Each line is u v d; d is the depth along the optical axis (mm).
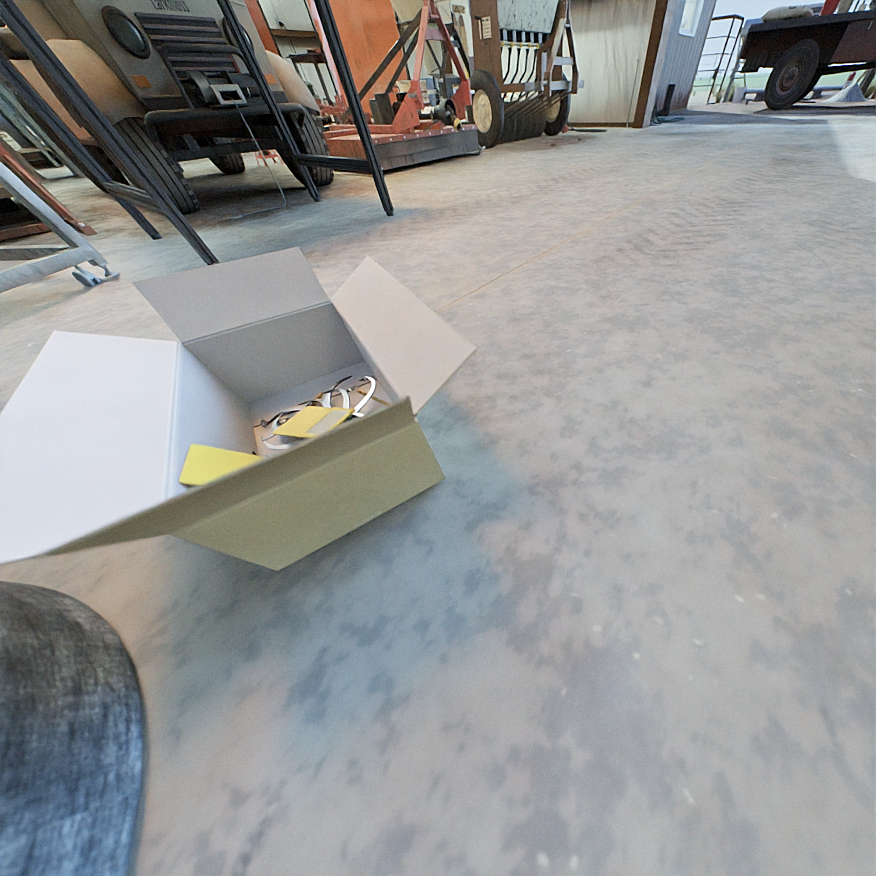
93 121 880
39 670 281
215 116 1572
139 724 312
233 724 318
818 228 1260
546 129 4033
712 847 256
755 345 730
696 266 1052
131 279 1177
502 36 2963
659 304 882
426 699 325
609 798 275
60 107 1765
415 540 442
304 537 401
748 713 309
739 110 5955
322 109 3103
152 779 294
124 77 1387
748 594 379
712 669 333
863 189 1643
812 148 2598
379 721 315
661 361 702
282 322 591
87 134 1865
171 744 310
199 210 1928
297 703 327
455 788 283
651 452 531
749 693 319
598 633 359
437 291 999
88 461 313
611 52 4079
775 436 544
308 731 312
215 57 1536
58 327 933
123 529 218
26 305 1052
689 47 5751
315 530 405
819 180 1819
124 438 347
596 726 307
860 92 6281
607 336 781
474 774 288
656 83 4041
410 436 391
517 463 526
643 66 4003
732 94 8137
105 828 253
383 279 533
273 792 286
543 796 278
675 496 473
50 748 252
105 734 286
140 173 986
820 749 290
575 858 255
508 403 628
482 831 266
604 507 465
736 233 1258
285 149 2093
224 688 338
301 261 581
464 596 390
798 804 269
